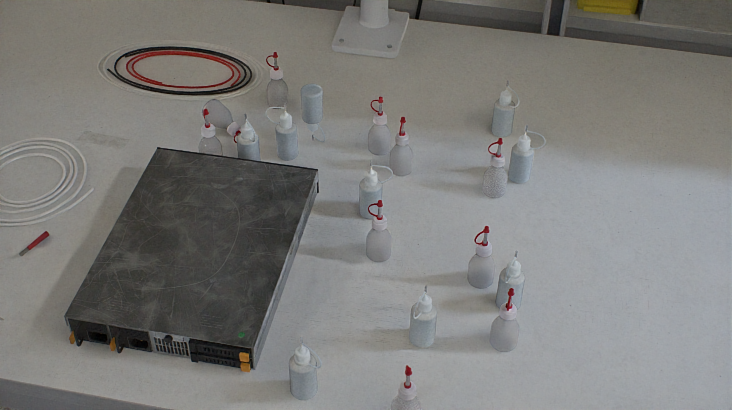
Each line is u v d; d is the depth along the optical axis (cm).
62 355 120.4
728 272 131.7
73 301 121.1
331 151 149.6
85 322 119.2
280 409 114.9
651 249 134.8
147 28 174.4
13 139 151.2
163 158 141.3
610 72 165.7
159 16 177.3
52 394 117.6
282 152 146.8
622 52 170.2
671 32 176.8
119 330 118.5
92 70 164.8
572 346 122.2
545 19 172.3
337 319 125.1
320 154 149.1
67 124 154.0
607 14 179.2
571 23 179.7
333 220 138.5
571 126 154.7
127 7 179.5
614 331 124.0
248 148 142.7
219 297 121.8
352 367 119.5
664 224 138.5
